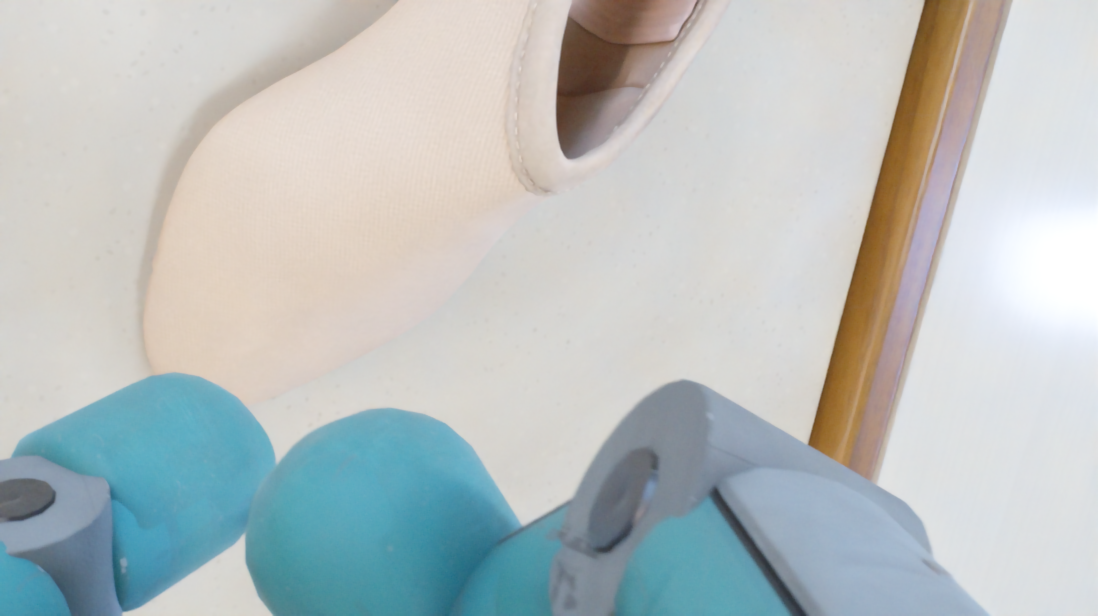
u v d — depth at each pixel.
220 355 0.351
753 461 0.091
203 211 0.335
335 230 0.328
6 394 0.346
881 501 0.098
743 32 0.432
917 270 0.497
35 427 0.353
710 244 0.456
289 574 0.116
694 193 0.445
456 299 0.409
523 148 0.301
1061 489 0.599
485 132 0.306
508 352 0.426
